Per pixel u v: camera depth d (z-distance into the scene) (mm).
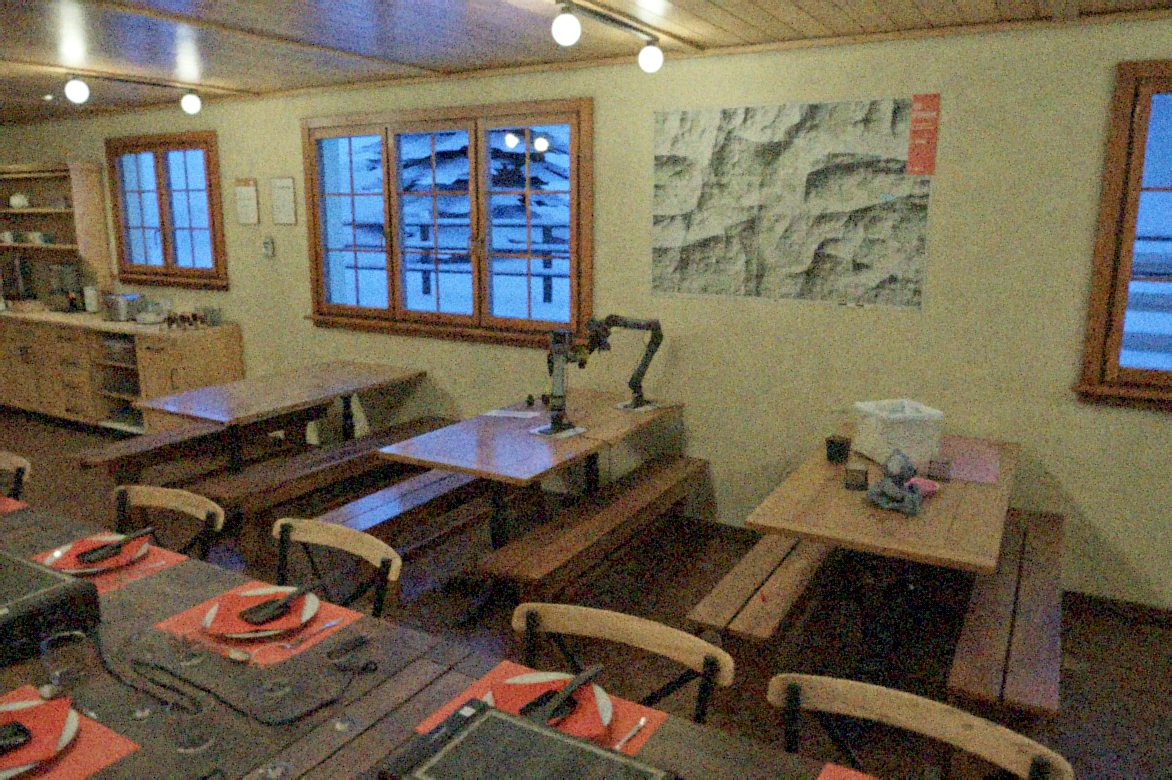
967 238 3691
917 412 3509
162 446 4685
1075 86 3390
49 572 2027
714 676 1713
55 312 6981
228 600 2078
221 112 5929
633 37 3837
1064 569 3726
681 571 4137
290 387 4799
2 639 1793
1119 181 3348
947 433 3876
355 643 1907
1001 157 3569
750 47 3976
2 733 1559
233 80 5107
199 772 1479
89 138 6765
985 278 3683
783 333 4182
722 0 3143
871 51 3752
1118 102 3303
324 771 1487
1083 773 2635
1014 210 3580
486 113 4790
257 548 4165
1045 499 3716
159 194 6382
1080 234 3473
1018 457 3742
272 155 5748
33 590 1925
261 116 5736
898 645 3429
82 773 1471
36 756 1478
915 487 2923
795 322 4142
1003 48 3494
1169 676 3184
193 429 5022
